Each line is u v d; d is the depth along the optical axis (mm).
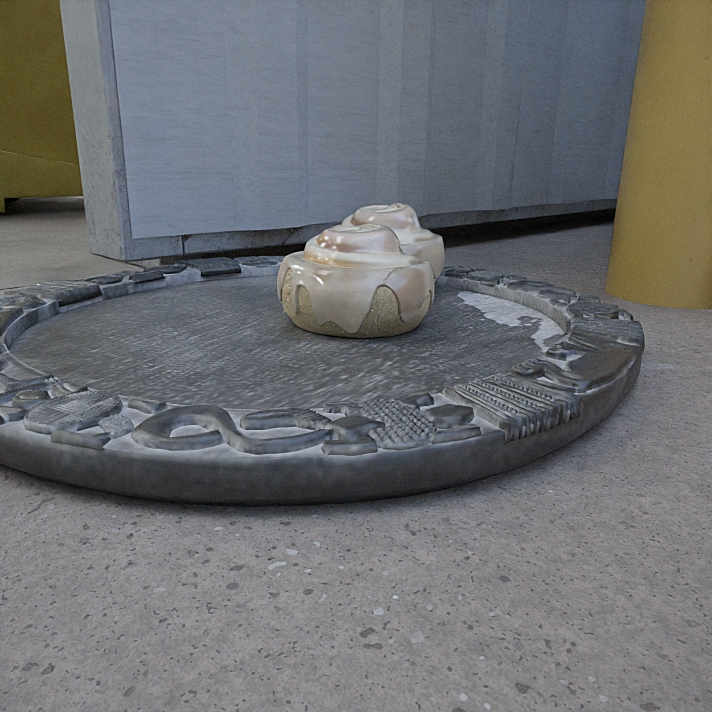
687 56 502
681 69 507
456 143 831
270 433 236
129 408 257
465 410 249
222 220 609
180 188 571
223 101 582
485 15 814
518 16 843
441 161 817
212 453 219
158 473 221
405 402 258
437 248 496
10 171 1175
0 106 1176
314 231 696
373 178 738
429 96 763
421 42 727
